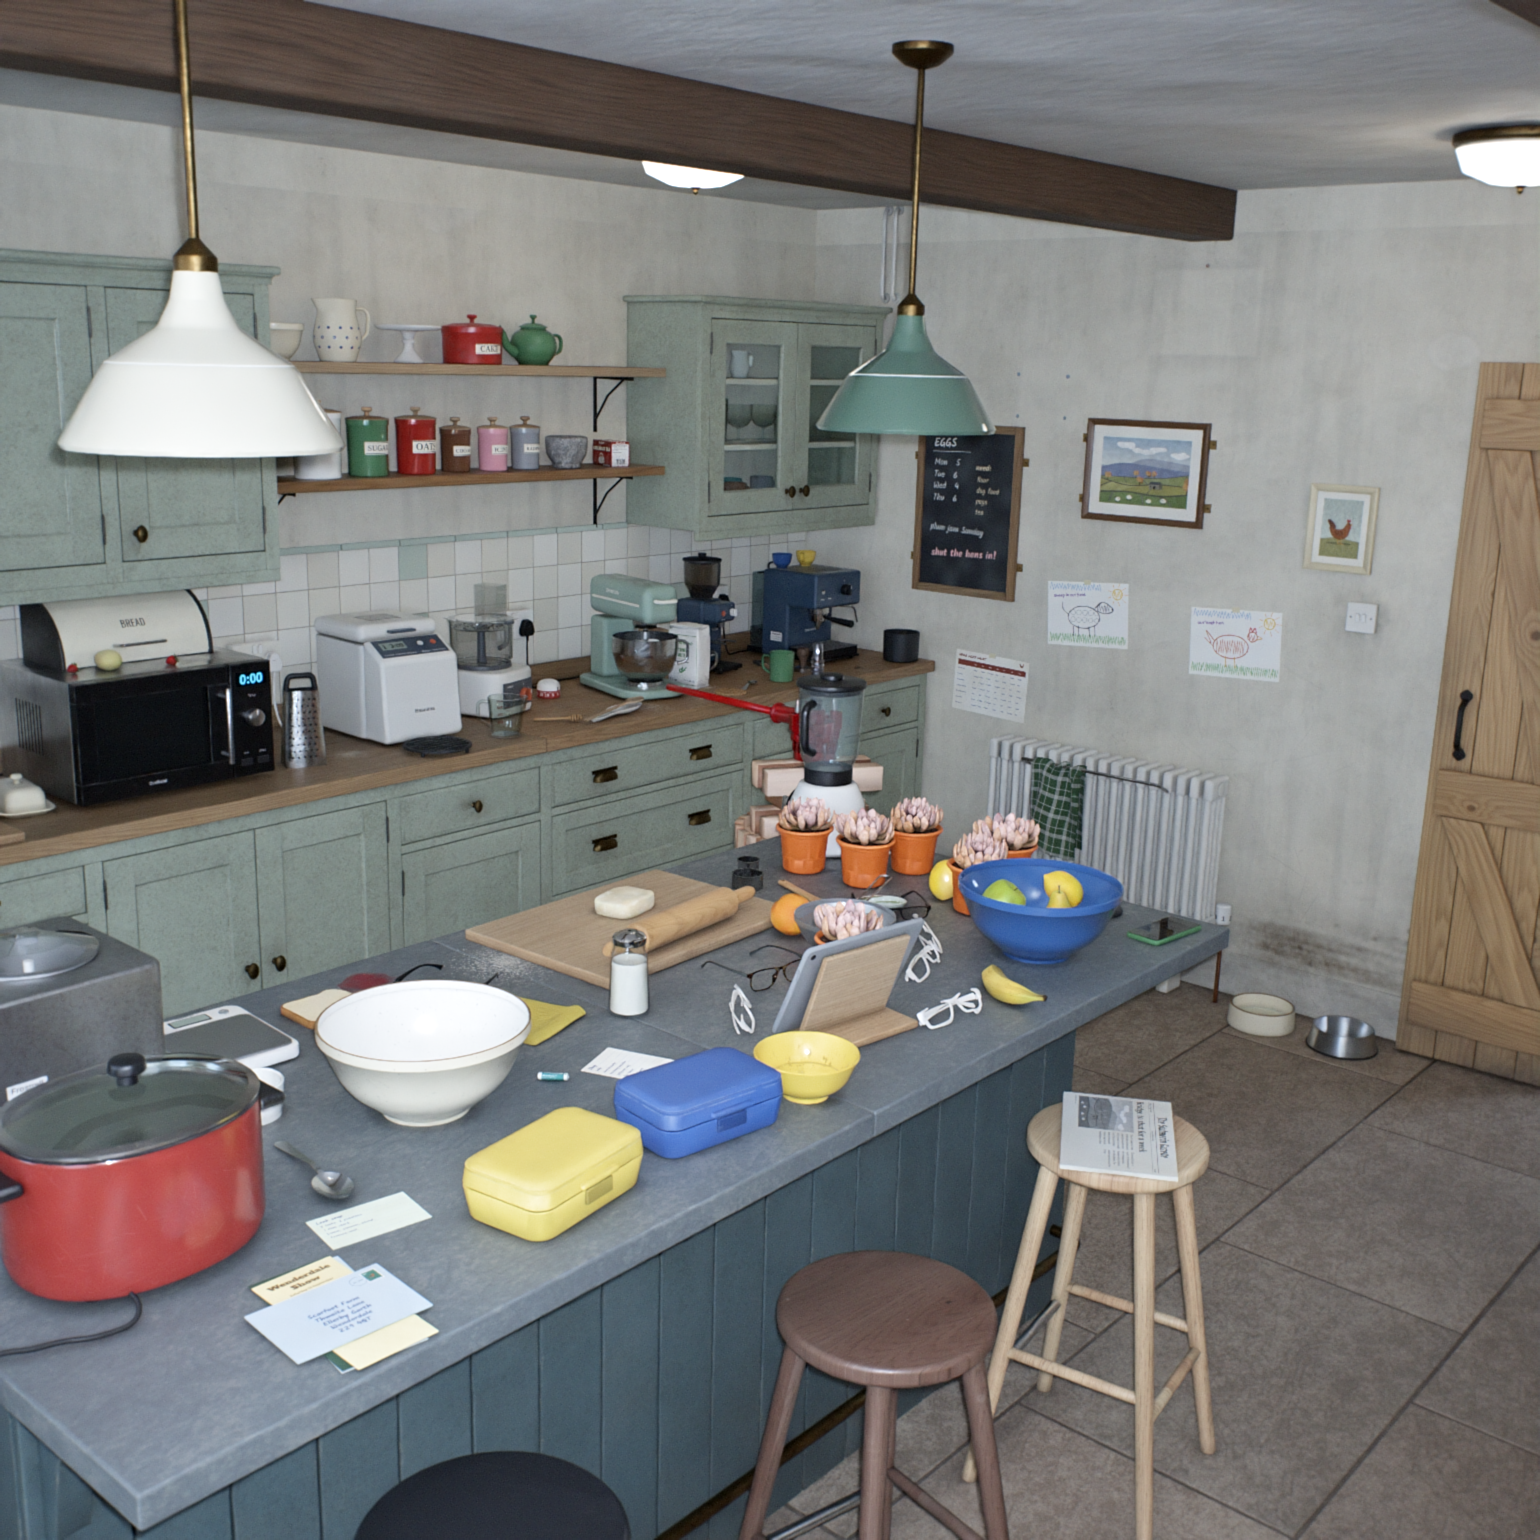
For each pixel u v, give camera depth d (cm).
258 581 408.5
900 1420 312.9
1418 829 483.0
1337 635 489.5
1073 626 547.5
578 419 521.4
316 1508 205.9
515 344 484.6
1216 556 510.5
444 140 419.2
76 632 378.4
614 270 522.1
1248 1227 386.7
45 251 353.7
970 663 576.9
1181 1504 291.8
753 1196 213.3
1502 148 348.1
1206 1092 458.4
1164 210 457.7
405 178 458.4
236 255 424.7
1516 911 461.3
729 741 513.0
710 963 286.7
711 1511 256.5
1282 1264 371.6
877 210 571.9
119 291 369.1
